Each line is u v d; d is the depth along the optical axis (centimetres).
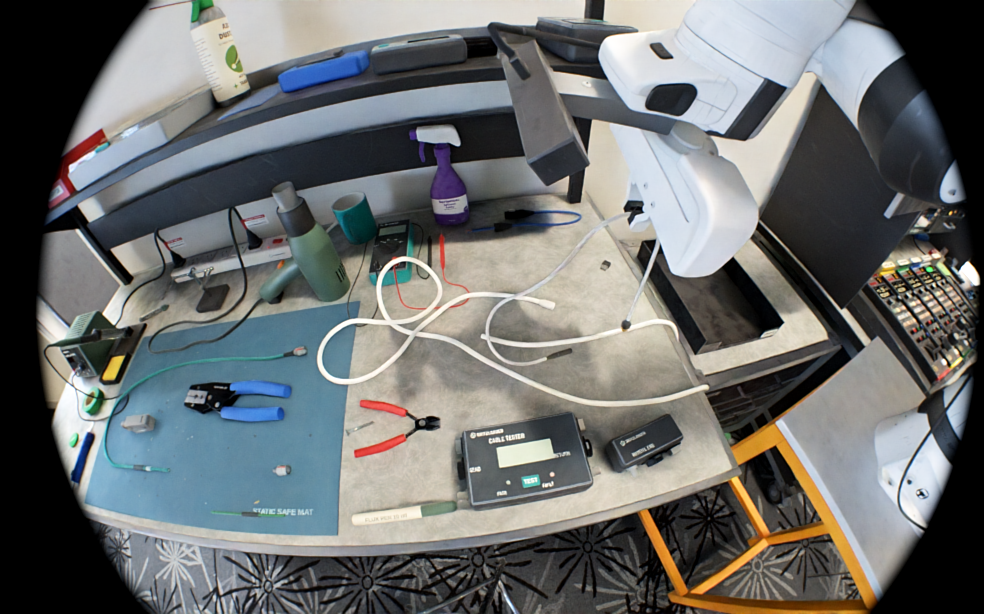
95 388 42.8
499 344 52.8
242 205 69.3
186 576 81.4
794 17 10.4
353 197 68.8
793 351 67.6
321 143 57.7
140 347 52.3
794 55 12.4
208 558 88.7
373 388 47.9
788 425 39.7
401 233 66.3
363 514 35.1
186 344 53.0
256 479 37.7
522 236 70.7
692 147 22.5
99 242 55.4
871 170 54.4
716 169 20.6
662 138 22.4
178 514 32.5
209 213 61.7
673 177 23.7
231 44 36.4
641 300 58.1
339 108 59.0
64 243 86.9
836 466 34.4
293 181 62.2
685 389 46.3
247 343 53.3
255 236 65.5
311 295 61.1
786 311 75.7
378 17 47.6
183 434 40.9
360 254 68.7
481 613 53.5
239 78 40.4
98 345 47.7
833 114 60.5
